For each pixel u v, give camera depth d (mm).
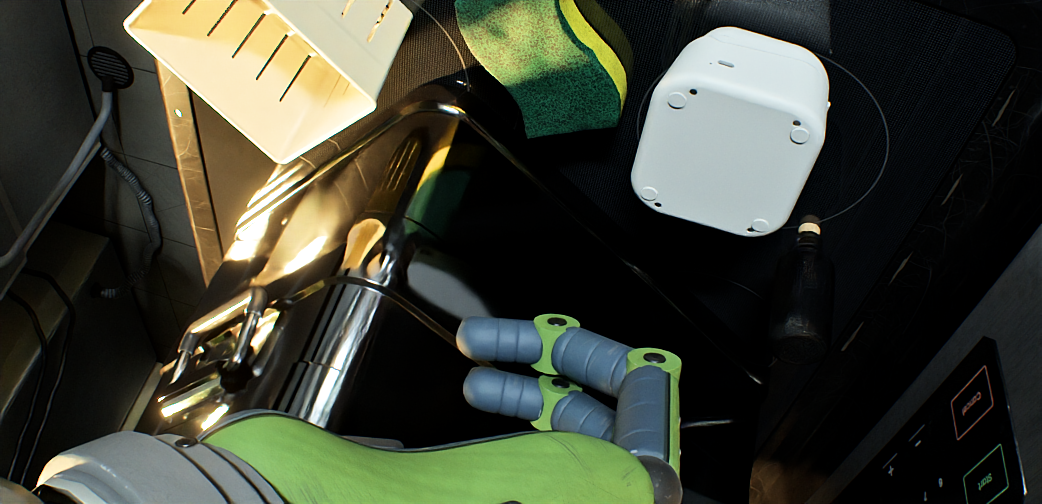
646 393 251
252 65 596
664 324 689
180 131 732
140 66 2081
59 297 2501
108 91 2116
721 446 690
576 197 661
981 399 460
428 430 511
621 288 668
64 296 2478
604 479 199
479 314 564
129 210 2551
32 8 1851
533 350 293
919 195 589
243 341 554
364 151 642
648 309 681
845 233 633
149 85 2123
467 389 295
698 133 515
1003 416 436
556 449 197
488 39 554
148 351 3093
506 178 621
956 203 581
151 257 2651
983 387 460
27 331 2422
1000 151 538
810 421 808
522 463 191
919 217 604
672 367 271
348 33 537
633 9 542
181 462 145
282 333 540
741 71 494
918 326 639
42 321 2447
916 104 537
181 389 579
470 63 606
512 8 531
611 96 562
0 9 1742
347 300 519
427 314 536
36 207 2082
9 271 2005
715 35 513
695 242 680
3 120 1863
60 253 2592
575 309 627
